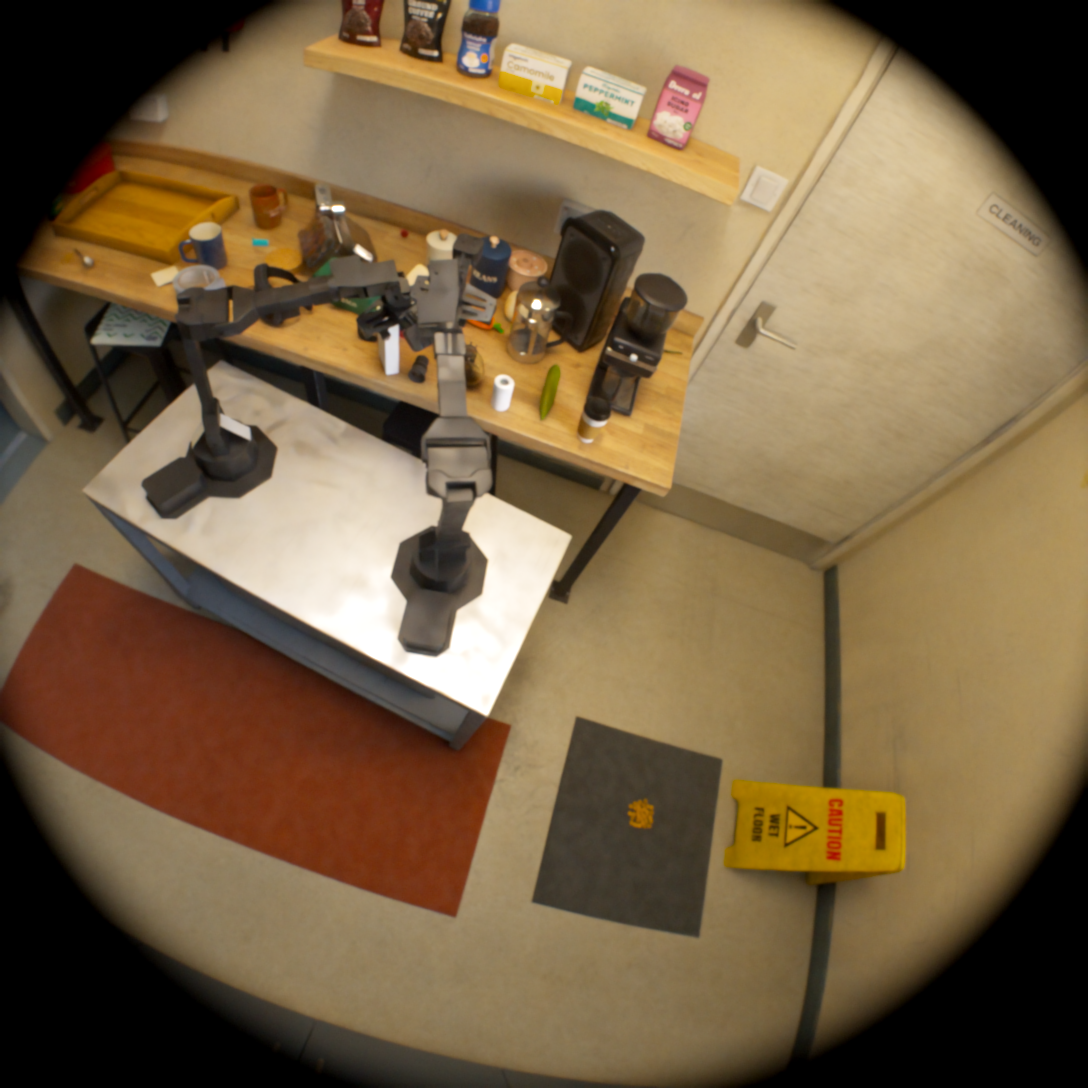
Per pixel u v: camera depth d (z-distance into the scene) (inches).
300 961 50.28
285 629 61.79
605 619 79.38
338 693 65.19
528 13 38.29
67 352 68.38
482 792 63.67
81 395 73.77
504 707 69.58
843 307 53.46
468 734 51.38
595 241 44.81
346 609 41.93
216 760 57.86
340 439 49.48
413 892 56.48
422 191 54.63
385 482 48.41
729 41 36.65
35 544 63.39
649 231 52.57
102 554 65.55
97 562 64.87
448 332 30.64
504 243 52.20
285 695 63.45
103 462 71.63
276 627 61.63
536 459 88.01
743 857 63.75
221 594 61.76
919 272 47.79
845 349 57.50
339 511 45.90
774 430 70.44
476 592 44.94
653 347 45.12
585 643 76.73
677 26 36.72
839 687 79.31
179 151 54.27
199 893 50.84
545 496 87.73
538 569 47.84
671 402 54.16
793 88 38.27
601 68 40.97
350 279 33.82
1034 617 51.11
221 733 59.41
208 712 60.12
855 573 85.88
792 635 86.12
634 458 49.15
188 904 49.93
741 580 89.04
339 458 48.46
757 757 74.38
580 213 51.24
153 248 45.90
